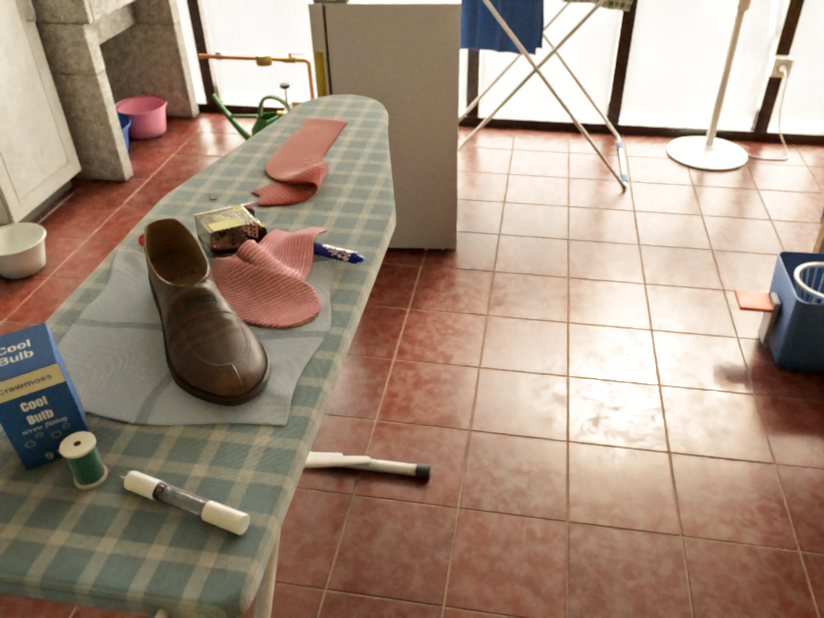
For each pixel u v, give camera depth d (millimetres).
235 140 3455
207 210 1088
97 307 892
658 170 3145
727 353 2163
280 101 3073
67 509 649
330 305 887
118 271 955
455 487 1772
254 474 679
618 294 2411
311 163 1204
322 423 1951
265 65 3462
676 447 1867
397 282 2483
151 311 885
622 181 2970
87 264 2598
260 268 892
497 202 2931
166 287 807
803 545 1629
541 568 1590
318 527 1684
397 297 2412
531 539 1651
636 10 3142
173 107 3661
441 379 2086
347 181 1159
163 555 610
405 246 2626
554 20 3107
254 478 675
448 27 2163
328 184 1152
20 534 628
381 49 2210
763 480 1778
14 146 2629
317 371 794
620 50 3250
